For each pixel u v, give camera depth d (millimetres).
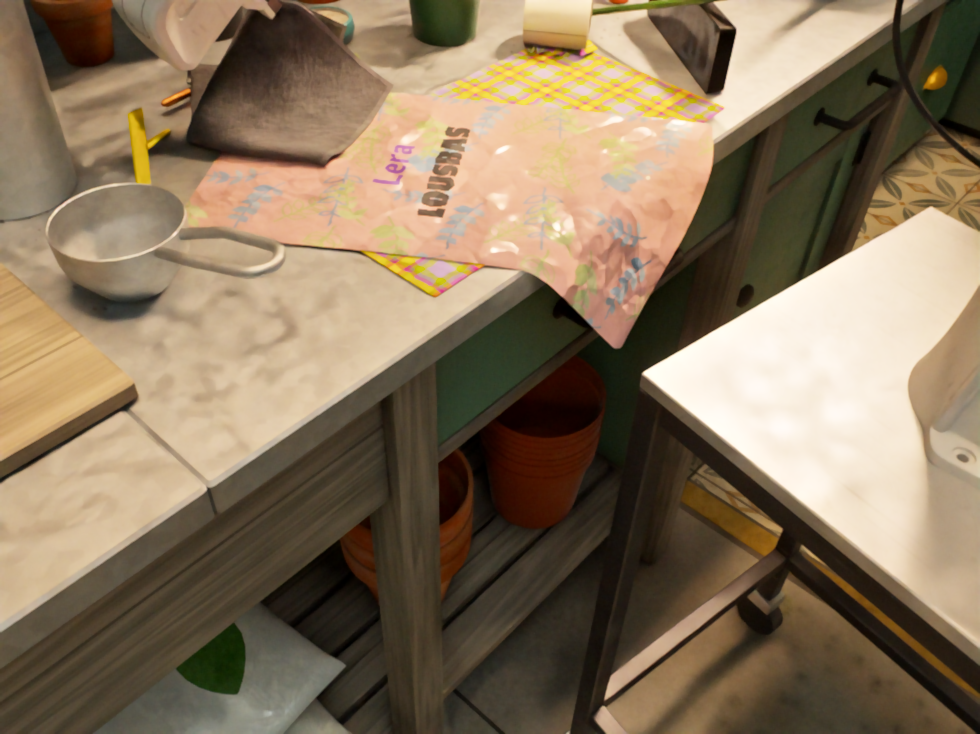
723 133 809
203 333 604
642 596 1454
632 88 862
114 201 641
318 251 671
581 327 859
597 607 959
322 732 1008
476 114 816
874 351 745
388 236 682
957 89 2453
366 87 810
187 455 529
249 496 600
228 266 557
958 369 648
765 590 1345
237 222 691
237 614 659
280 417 552
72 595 474
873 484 645
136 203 646
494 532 1330
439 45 917
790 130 1016
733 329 760
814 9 1008
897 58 552
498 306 657
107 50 870
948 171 2395
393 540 788
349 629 1212
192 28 678
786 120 958
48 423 521
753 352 740
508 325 750
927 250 846
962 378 640
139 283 594
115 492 508
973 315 645
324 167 748
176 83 850
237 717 948
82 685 567
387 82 816
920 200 2293
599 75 879
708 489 1613
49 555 478
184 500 506
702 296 1114
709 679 1355
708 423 683
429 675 977
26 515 496
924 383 692
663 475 1349
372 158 760
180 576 587
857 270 822
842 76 1056
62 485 511
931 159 2436
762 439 673
